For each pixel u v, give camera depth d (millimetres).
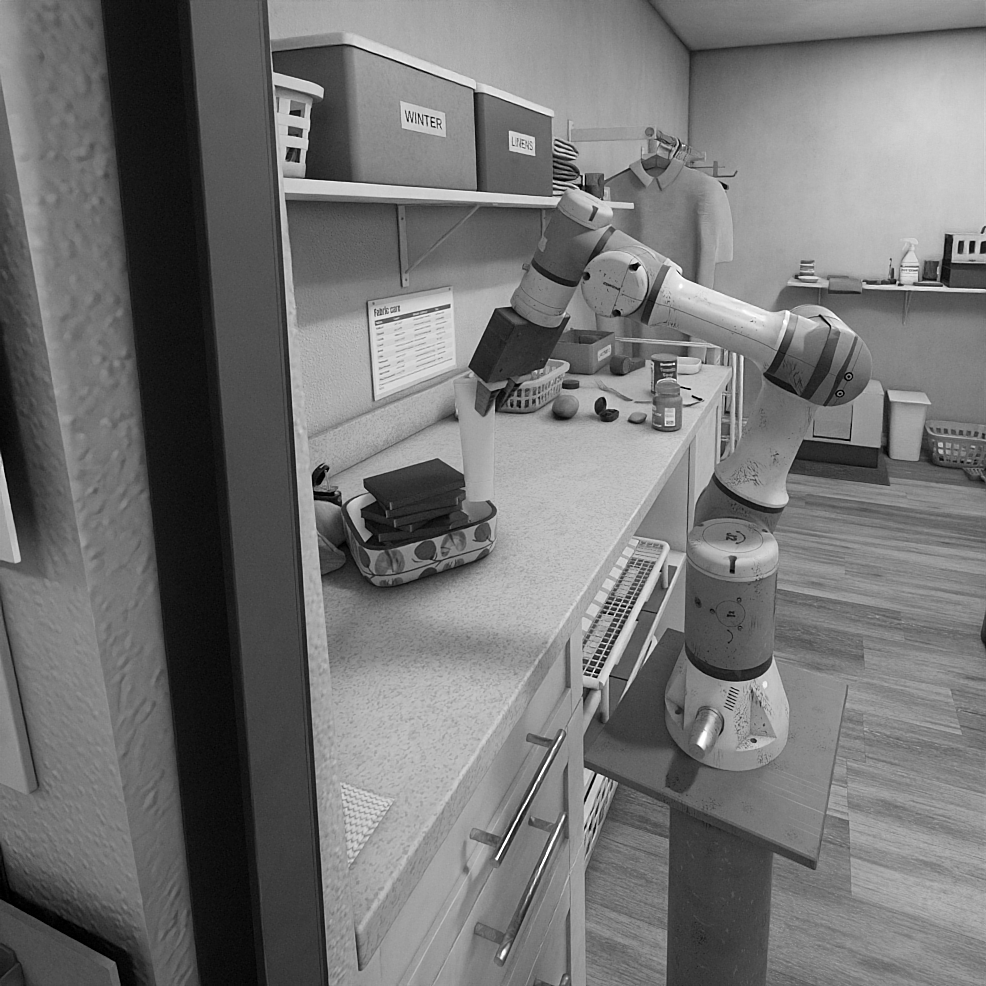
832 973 1188
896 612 2275
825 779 583
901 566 2576
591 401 1701
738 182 3960
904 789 1571
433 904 599
